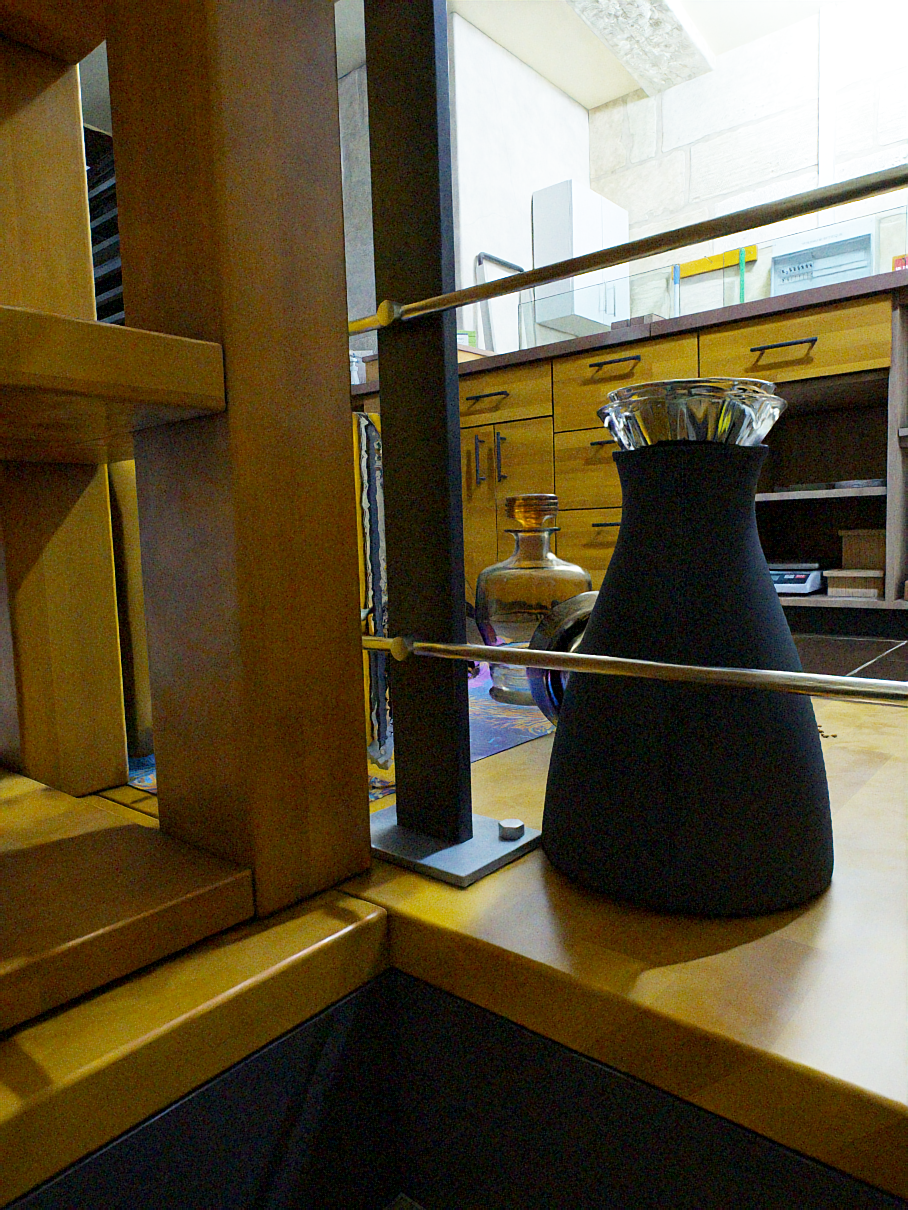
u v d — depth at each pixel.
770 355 2.141
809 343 2.076
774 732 0.348
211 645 0.358
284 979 0.319
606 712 0.366
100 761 0.545
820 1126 0.246
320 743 0.375
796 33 3.712
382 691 0.529
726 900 0.339
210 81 0.322
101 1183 0.264
